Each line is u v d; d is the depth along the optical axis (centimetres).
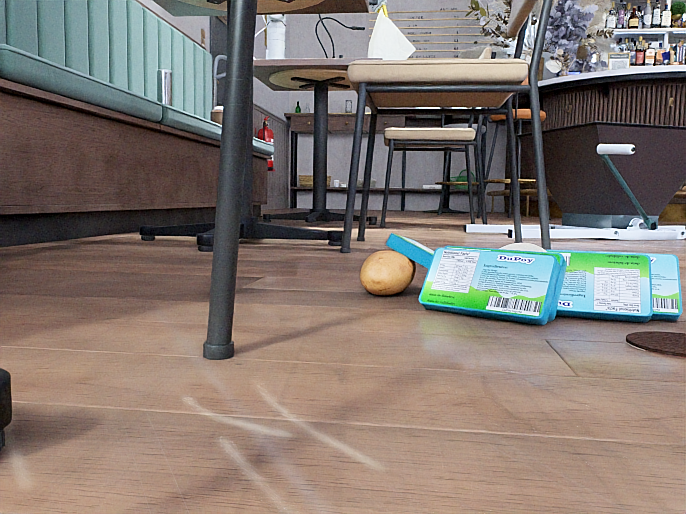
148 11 288.7
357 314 69.9
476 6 590.2
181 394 40.8
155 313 68.3
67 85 154.9
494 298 68.1
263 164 371.6
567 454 32.3
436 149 317.4
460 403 40.0
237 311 70.4
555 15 559.8
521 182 451.1
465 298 69.9
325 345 55.0
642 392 43.1
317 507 26.3
